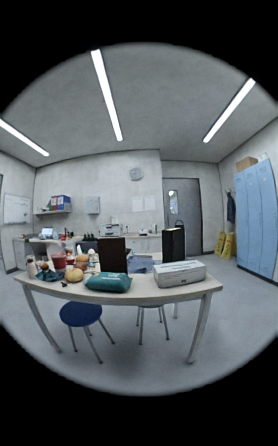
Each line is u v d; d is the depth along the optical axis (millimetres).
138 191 2477
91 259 851
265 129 1132
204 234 3032
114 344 678
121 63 569
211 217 3038
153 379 333
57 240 1817
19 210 1985
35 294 1163
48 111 982
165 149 2502
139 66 635
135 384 285
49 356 338
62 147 1967
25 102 574
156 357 547
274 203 1075
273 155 924
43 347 406
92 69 574
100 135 1864
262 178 1237
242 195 1742
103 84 807
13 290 1024
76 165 2472
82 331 773
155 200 2478
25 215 2184
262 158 1270
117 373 382
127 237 1997
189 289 434
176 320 957
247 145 1761
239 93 705
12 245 1715
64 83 639
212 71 541
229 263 2172
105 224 2313
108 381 286
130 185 2477
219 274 1797
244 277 1479
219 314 902
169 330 834
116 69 649
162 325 910
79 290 437
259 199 1359
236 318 759
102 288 440
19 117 762
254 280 1297
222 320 805
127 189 2476
